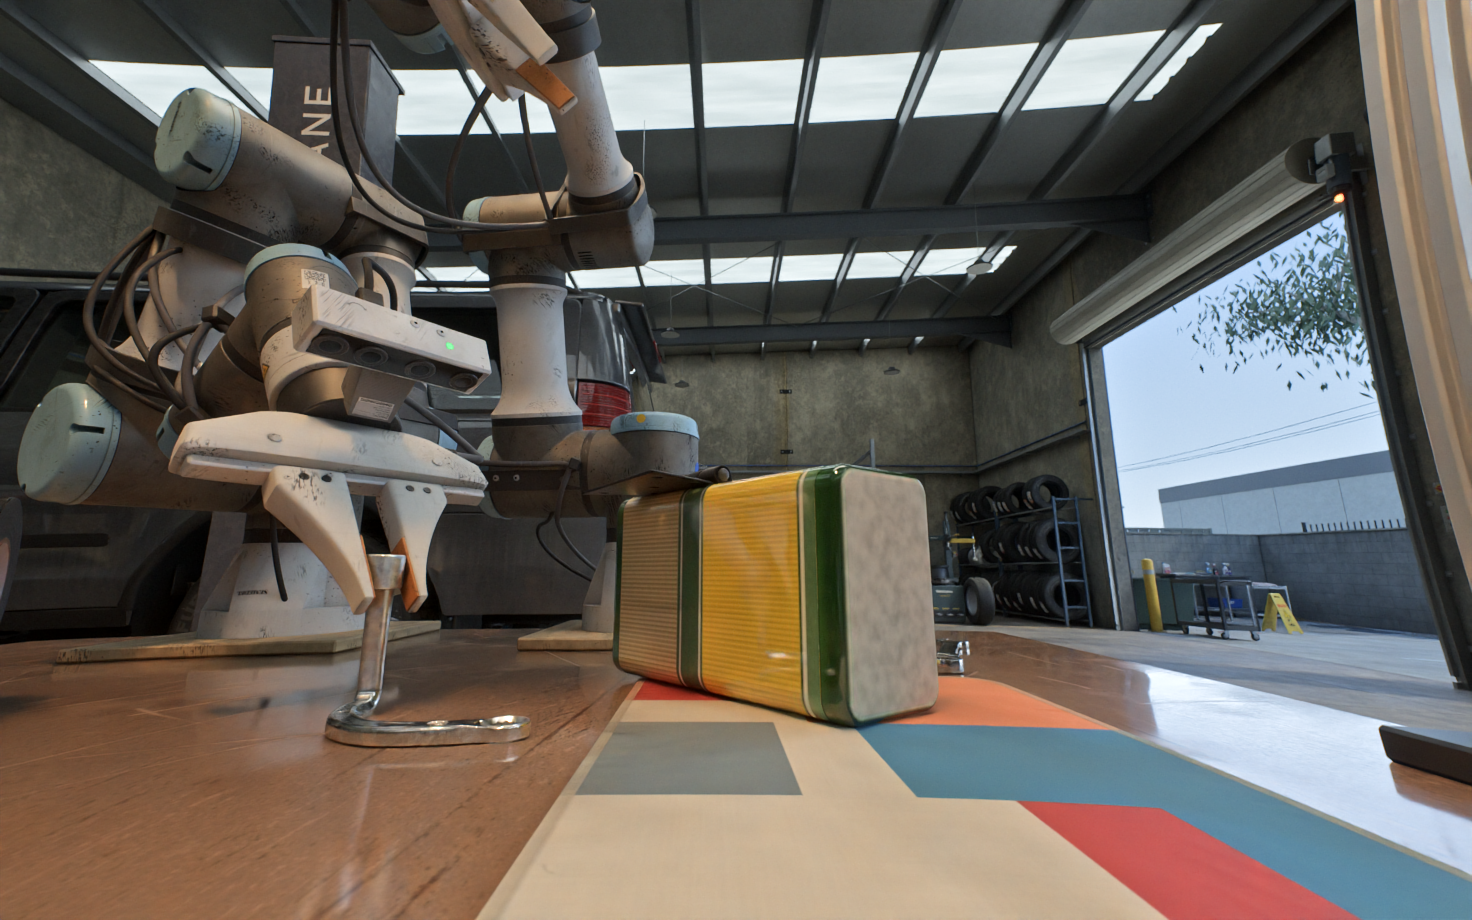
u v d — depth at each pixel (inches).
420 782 7.73
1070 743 9.22
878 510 10.73
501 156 328.01
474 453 16.70
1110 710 12.15
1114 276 363.09
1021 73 286.47
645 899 4.73
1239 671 233.74
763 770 7.68
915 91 285.96
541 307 24.14
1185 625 378.34
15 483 89.48
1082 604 414.77
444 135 313.19
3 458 90.13
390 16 18.75
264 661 18.70
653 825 6.04
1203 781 7.83
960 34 264.63
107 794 7.91
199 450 11.36
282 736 10.10
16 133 293.03
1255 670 238.32
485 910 4.63
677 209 378.34
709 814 6.31
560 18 18.16
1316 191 270.40
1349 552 511.49
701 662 12.20
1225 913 4.89
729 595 11.82
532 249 23.67
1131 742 9.42
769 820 6.17
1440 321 10.03
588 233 23.10
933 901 4.77
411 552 12.49
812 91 279.77
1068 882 5.15
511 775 7.91
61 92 292.90
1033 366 495.96
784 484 11.09
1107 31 268.81
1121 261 391.20
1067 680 15.39
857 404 616.28
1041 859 5.52
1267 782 8.37
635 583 14.34
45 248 299.86
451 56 257.71
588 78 19.75
